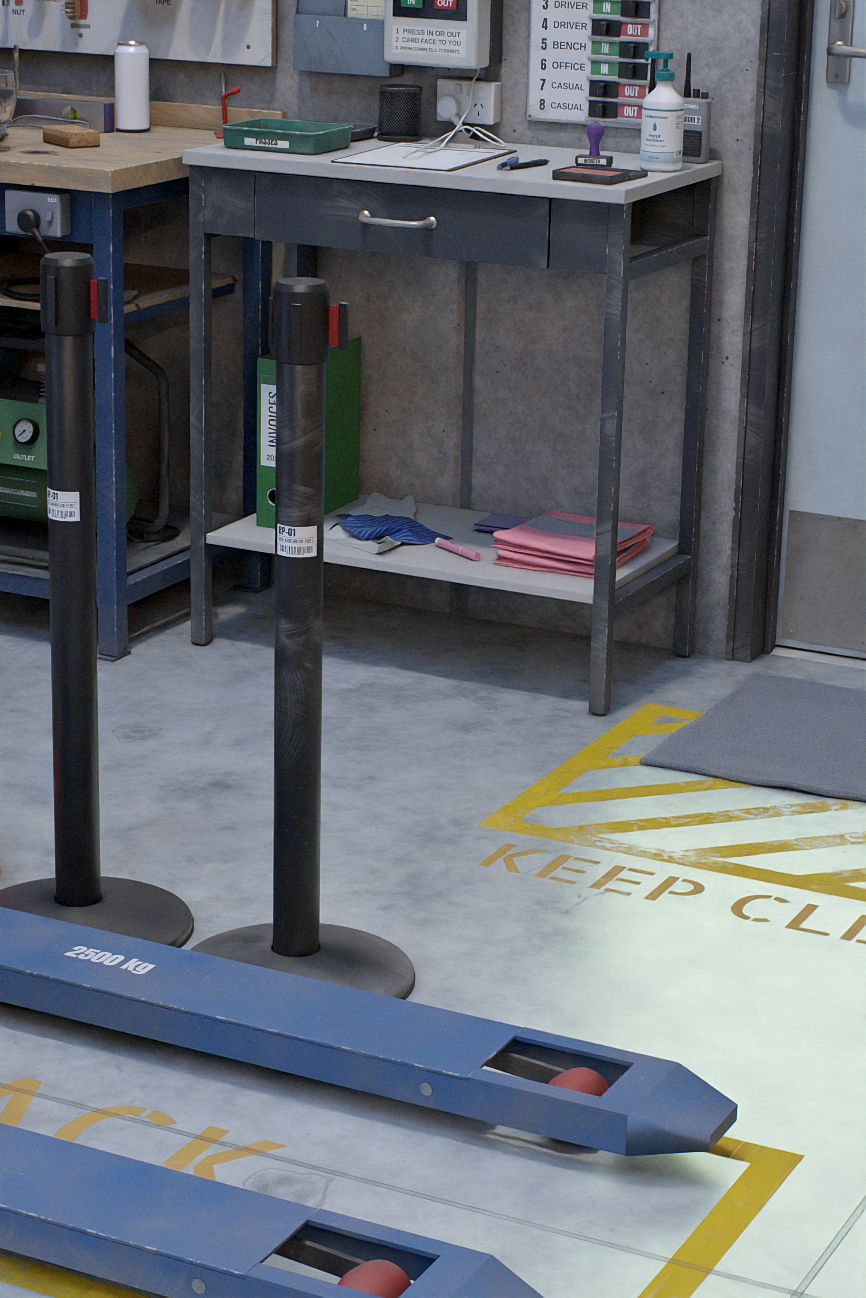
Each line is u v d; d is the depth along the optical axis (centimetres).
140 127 531.3
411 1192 320.9
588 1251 308.8
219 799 443.0
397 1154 329.7
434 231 476.2
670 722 484.4
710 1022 367.0
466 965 383.0
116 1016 352.6
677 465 515.1
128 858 418.0
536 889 409.9
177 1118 337.3
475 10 497.1
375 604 549.8
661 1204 319.5
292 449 352.5
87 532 372.9
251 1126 335.7
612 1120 323.2
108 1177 305.0
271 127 507.6
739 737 475.5
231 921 395.9
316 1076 340.8
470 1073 331.7
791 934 395.8
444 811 440.1
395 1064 335.1
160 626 532.4
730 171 495.6
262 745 468.2
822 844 429.9
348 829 431.6
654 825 436.1
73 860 385.9
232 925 394.5
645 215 501.7
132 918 387.7
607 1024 365.7
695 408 506.0
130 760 459.6
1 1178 304.2
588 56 500.4
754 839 431.3
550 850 425.0
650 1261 307.0
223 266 547.8
